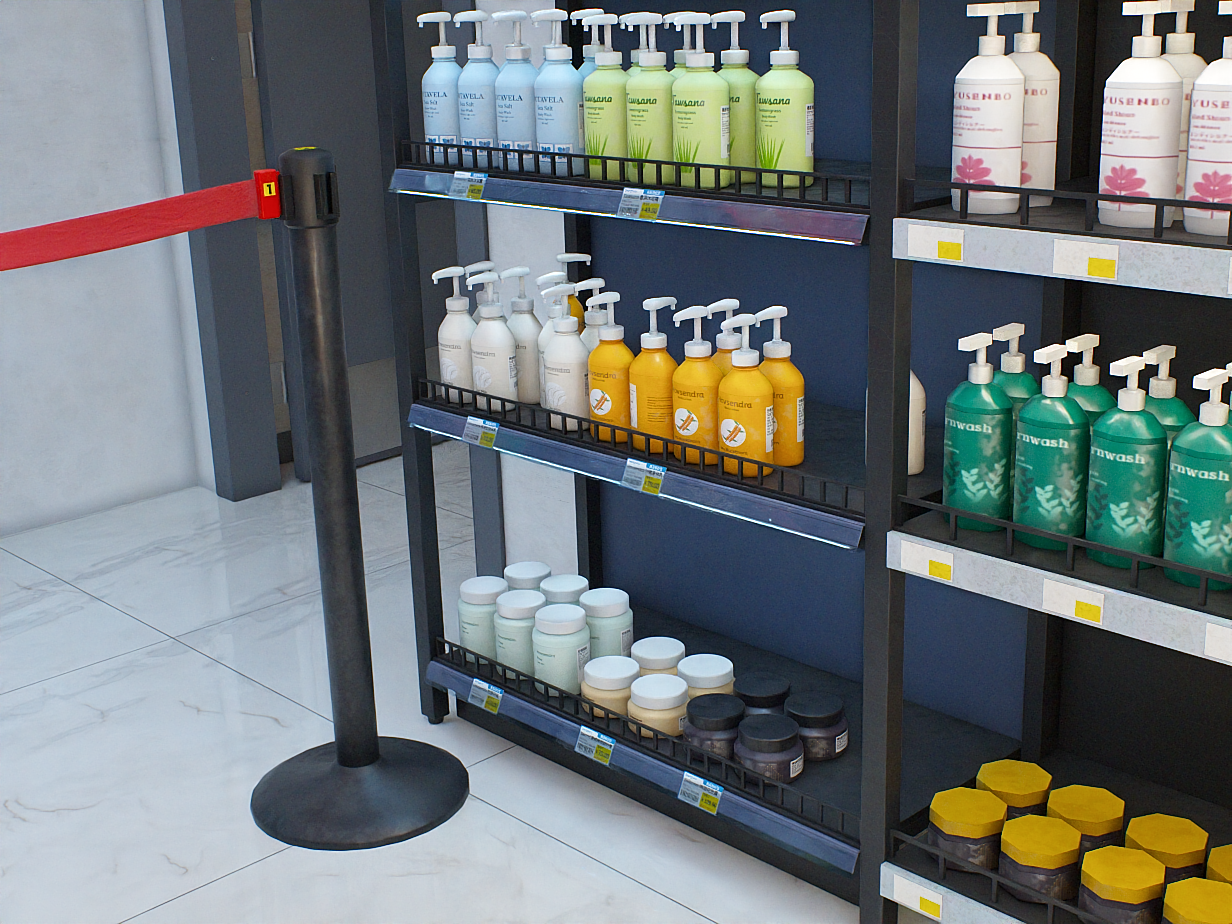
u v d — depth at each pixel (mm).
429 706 2546
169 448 3767
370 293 3858
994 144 1633
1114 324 1955
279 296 3706
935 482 1933
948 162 2065
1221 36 1780
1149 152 1514
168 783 2396
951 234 1627
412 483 2439
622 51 2441
